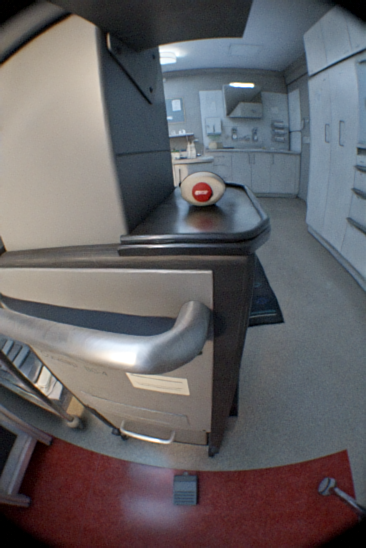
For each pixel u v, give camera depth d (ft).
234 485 1.442
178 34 0.333
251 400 2.374
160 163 0.769
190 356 0.391
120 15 0.199
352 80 2.313
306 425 1.877
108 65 0.313
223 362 0.670
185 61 7.413
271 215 8.489
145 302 0.557
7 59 0.242
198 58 7.098
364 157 2.977
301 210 9.024
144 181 0.617
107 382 0.949
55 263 0.555
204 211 0.619
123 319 0.616
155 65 0.575
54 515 0.945
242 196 0.763
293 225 7.375
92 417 2.270
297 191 10.706
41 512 0.919
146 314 0.583
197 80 9.028
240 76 8.598
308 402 2.142
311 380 2.413
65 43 0.246
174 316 0.567
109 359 0.369
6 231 0.597
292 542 0.653
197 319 0.454
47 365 1.065
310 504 0.994
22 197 0.507
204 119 10.408
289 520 0.909
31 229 0.570
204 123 10.550
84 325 0.683
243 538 0.851
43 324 0.433
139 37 0.322
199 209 0.643
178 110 10.187
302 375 2.523
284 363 2.772
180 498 1.311
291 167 9.990
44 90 0.321
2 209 0.545
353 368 2.343
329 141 4.164
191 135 11.060
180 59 7.131
